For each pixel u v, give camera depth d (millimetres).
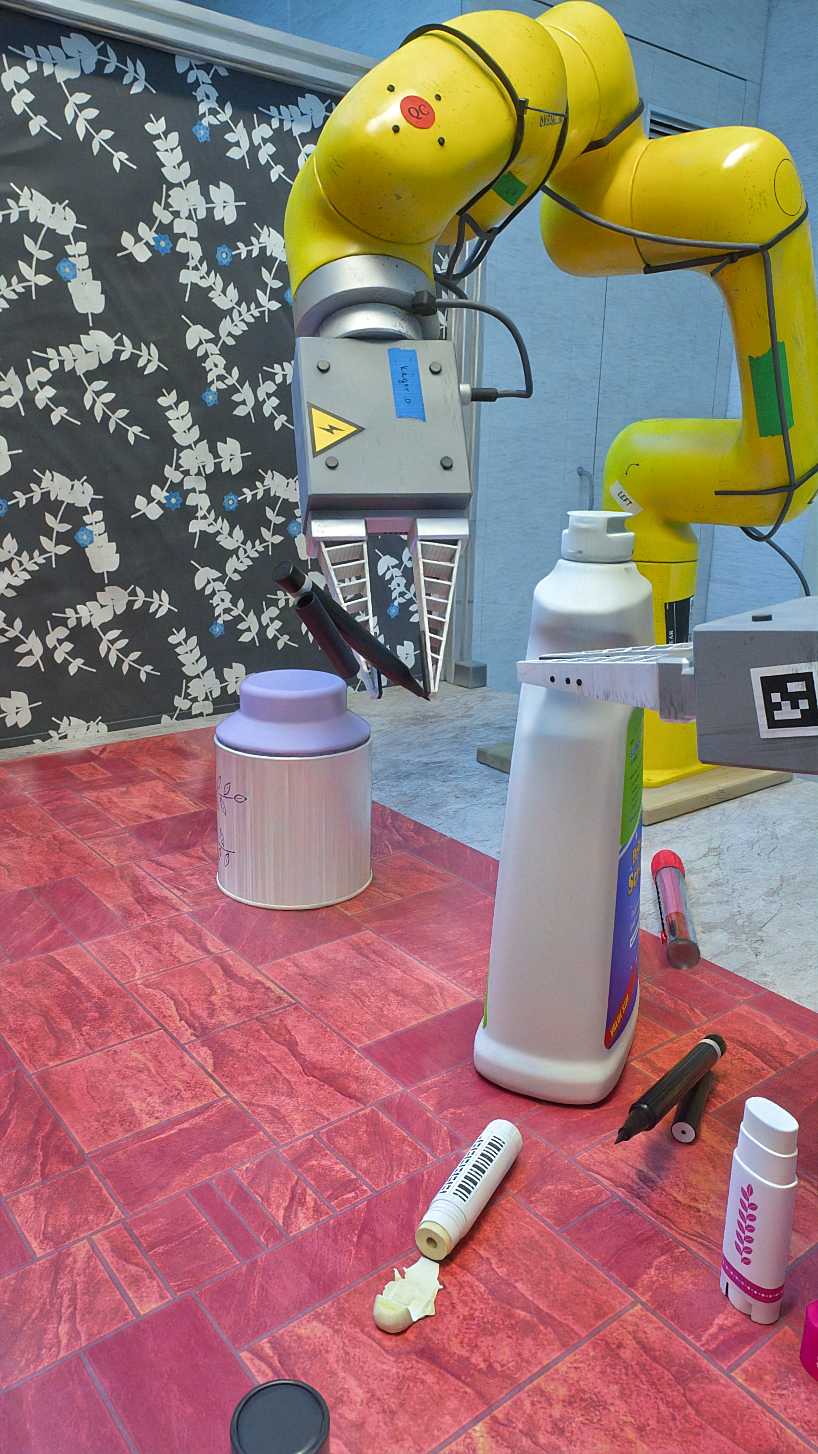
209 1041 497
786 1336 343
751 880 695
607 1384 324
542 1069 453
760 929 626
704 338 2599
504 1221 389
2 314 859
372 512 519
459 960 578
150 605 994
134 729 1008
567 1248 377
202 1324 342
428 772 900
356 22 2200
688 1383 325
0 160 833
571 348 2319
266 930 608
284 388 1031
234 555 1038
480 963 576
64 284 883
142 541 975
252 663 1078
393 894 659
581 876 434
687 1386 324
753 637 312
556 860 436
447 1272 365
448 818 793
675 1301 355
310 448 506
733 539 2764
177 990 541
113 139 882
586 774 429
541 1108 453
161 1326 341
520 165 571
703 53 2375
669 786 834
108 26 840
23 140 840
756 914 645
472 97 514
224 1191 401
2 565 902
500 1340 338
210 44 885
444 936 605
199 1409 313
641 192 667
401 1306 341
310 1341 336
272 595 1075
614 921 446
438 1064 483
